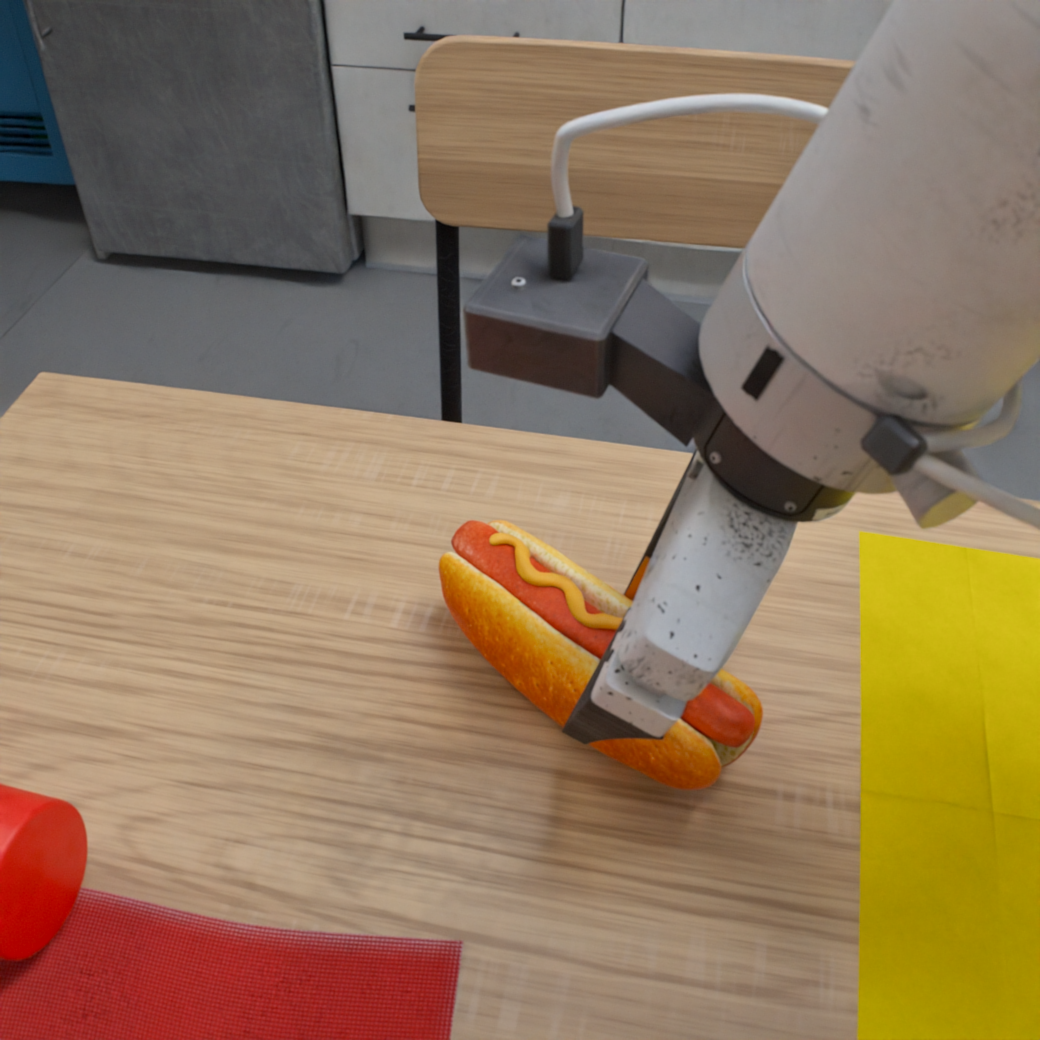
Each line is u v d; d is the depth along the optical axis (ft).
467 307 0.946
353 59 5.670
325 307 6.525
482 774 1.347
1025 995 1.130
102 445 1.819
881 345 0.742
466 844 1.276
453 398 3.107
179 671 1.464
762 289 0.806
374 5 5.433
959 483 0.766
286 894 1.226
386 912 1.212
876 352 0.748
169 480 1.752
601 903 1.220
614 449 1.809
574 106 2.512
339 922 1.202
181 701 1.427
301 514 1.693
